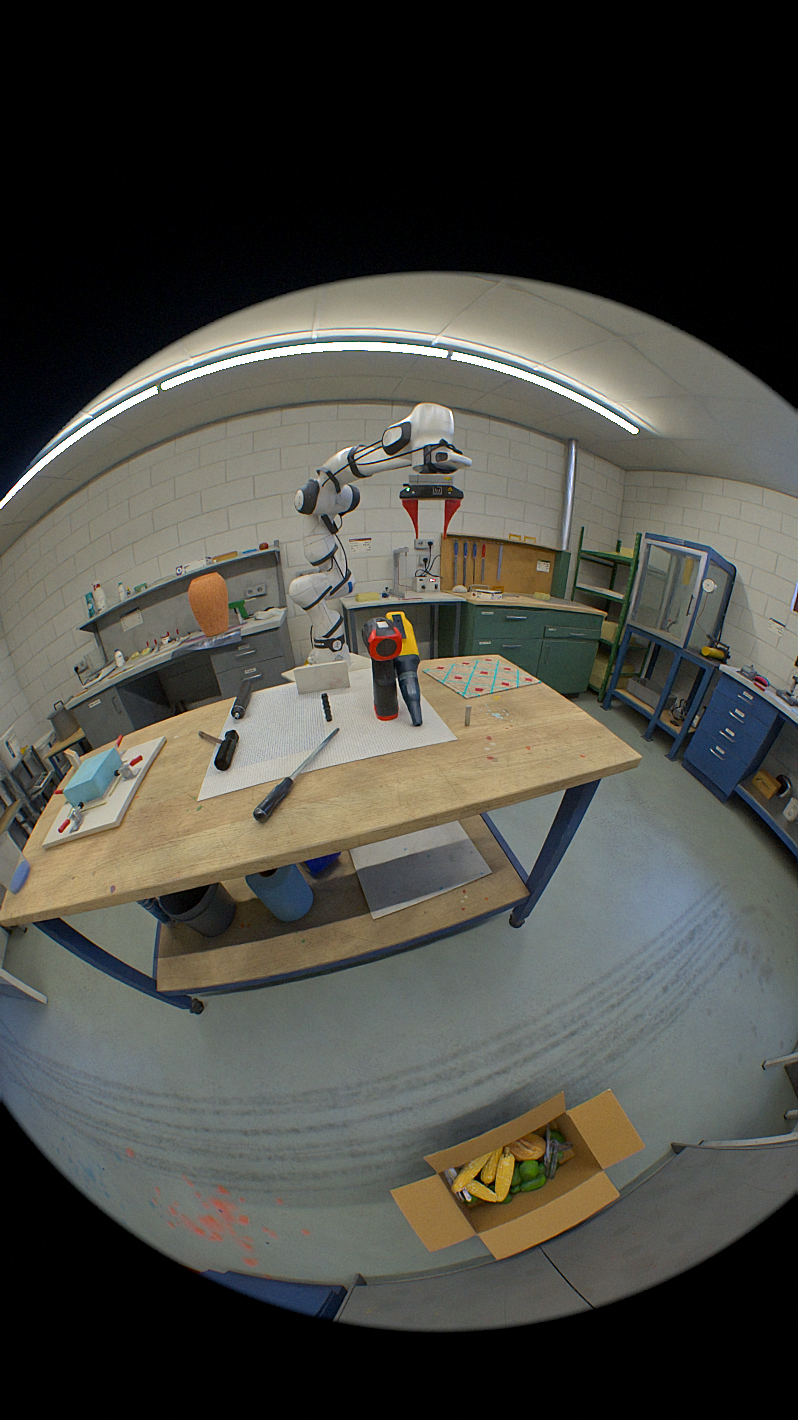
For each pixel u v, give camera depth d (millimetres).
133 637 1398
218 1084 608
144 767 473
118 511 682
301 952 788
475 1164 445
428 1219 276
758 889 1179
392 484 1488
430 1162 397
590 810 1644
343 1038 827
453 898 945
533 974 1012
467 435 1278
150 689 1580
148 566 1146
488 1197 360
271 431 856
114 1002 682
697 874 1299
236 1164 387
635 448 1084
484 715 628
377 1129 602
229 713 649
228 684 1542
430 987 982
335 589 883
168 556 1188
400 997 951
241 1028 789
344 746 533
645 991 913
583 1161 436
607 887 1279
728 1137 326
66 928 339
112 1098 351
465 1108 668
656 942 1060
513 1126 462
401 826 414
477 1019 897
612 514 1998
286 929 836
